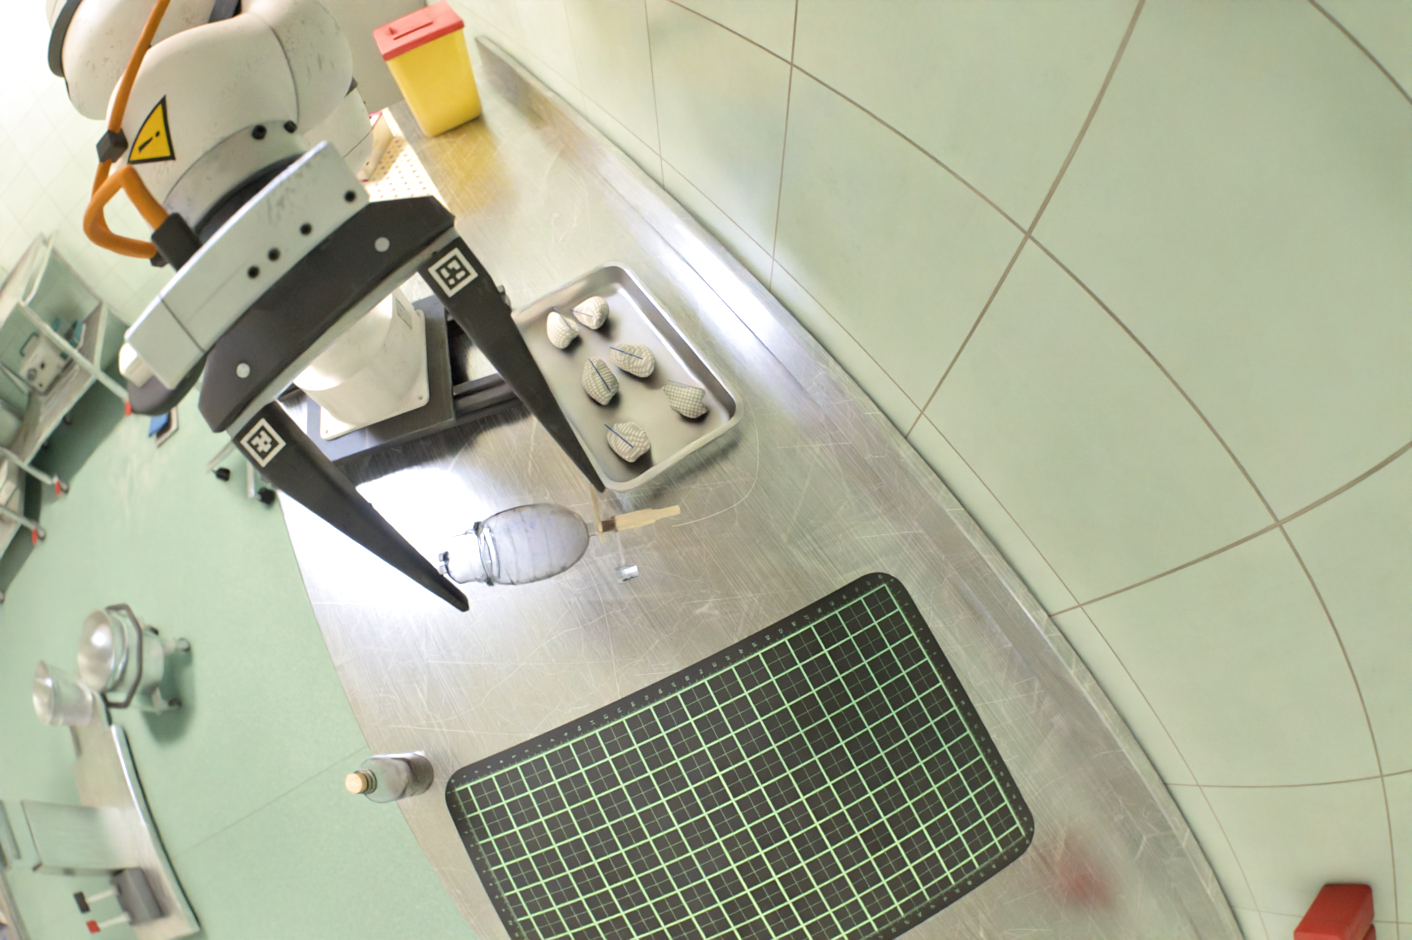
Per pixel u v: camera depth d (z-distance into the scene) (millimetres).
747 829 415
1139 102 160
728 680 463
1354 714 159
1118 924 352
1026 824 402
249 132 146
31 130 695
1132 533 299
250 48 138
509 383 240
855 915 382
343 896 1082
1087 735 414
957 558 478
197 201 140
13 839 434
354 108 326
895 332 415
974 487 434
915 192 311
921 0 213
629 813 422
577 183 701
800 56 311
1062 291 260
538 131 757
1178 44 125
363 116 338
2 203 763
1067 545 363
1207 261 175
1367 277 103
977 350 347
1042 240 252
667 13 388
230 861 1081
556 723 453
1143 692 349
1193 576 264
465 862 405
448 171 731
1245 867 271
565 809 423
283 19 145
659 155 572
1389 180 70
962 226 296
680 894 395
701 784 430
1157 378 233
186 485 1544
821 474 534
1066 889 375
